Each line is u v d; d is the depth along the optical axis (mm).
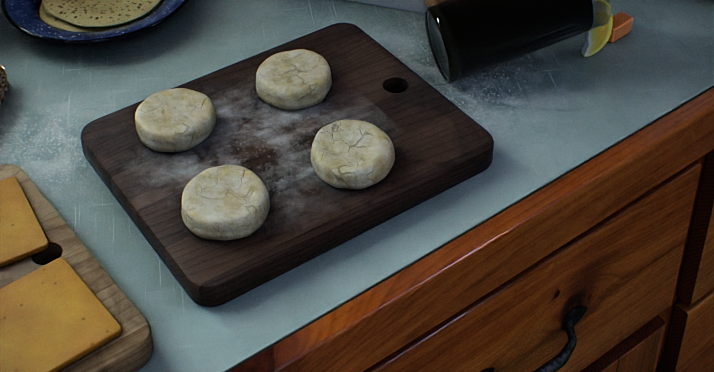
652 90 929
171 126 828
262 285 753
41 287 716
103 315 698
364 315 732
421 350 820
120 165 820
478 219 804
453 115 868
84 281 727
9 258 737
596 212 864
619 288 984
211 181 779
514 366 924
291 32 997
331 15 1020
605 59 965
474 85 934
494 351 891
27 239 752
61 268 730
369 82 902
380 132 820
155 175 811
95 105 913
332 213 779
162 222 772
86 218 805
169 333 719
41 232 757
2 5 994
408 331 771
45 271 728
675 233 1007
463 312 839
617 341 1033
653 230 975
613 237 932
